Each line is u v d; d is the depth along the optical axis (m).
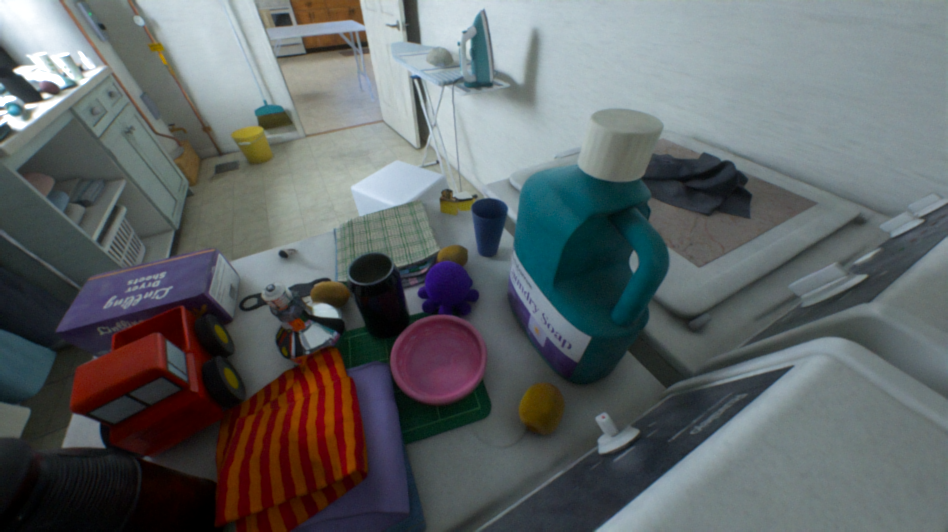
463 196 0.703
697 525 0.150
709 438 0.188
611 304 0.320
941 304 0.240
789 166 0.782
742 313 0.462
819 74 0.683
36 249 1.203
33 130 1.138
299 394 0.360
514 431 0.353
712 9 0.807
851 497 0.156
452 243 0.588
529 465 0.329
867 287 0.303
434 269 0.449
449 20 1.950
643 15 0.958
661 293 0.467
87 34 1.894
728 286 0.474
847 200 0.667
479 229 0.508
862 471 0.163
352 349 0.428
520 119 1.673
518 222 0.372
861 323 0.240
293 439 0.306
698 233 0.565
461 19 1.830
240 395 0.367
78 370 0.282
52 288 1.310
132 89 2.166
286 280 0.527
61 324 0.383
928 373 0.217
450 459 0.335
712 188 0.633
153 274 0.442
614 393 0.382
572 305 0.319
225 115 2.795
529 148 1.692
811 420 0.182
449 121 2.467
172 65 2.437
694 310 0.445
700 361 0.409
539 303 0.368
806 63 0.694
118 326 0.399
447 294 0.436
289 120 3.005
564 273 0.317
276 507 0.280
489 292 0.500
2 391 0.981
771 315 0.459
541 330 0.385
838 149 0.697
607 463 0.245
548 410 0.329
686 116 0.953
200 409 0.327
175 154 2.476
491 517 0.299
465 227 0.622
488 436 0.350
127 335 0.372
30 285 1.161
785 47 0.714
